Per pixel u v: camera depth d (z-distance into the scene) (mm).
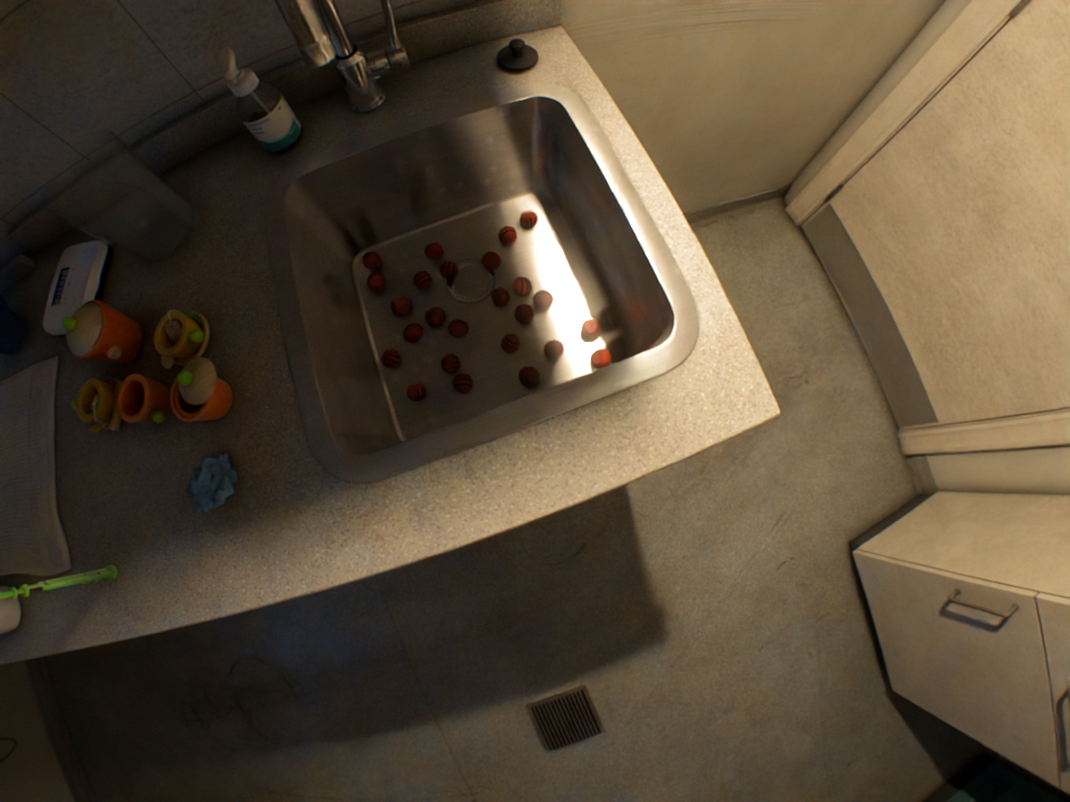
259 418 401
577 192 567
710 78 764
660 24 597
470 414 602
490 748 1088
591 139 472
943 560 818
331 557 372
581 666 1154
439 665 1151
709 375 413
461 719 1111
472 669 1149
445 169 561
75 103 329
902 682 962
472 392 608
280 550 372
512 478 391
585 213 570
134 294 433
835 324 1396
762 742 1079
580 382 409
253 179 467
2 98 265
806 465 1287
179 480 385
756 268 1439
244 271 438
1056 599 484
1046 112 533
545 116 522
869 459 1288
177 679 1097
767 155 1161
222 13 341
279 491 385
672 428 402
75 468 383
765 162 1202
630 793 1048
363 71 432
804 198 1376
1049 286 665
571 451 397
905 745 1042
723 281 1426
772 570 1213
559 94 489
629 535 1244
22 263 423
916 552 922
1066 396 680
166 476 385
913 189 949
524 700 1128
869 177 1080
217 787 1005
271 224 449
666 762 1073
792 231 1477
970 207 803
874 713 1082
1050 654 486
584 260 650
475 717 1113
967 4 576
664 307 445
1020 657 557
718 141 1012
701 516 1255
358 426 471
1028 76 535
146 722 1046
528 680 1143
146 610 351
